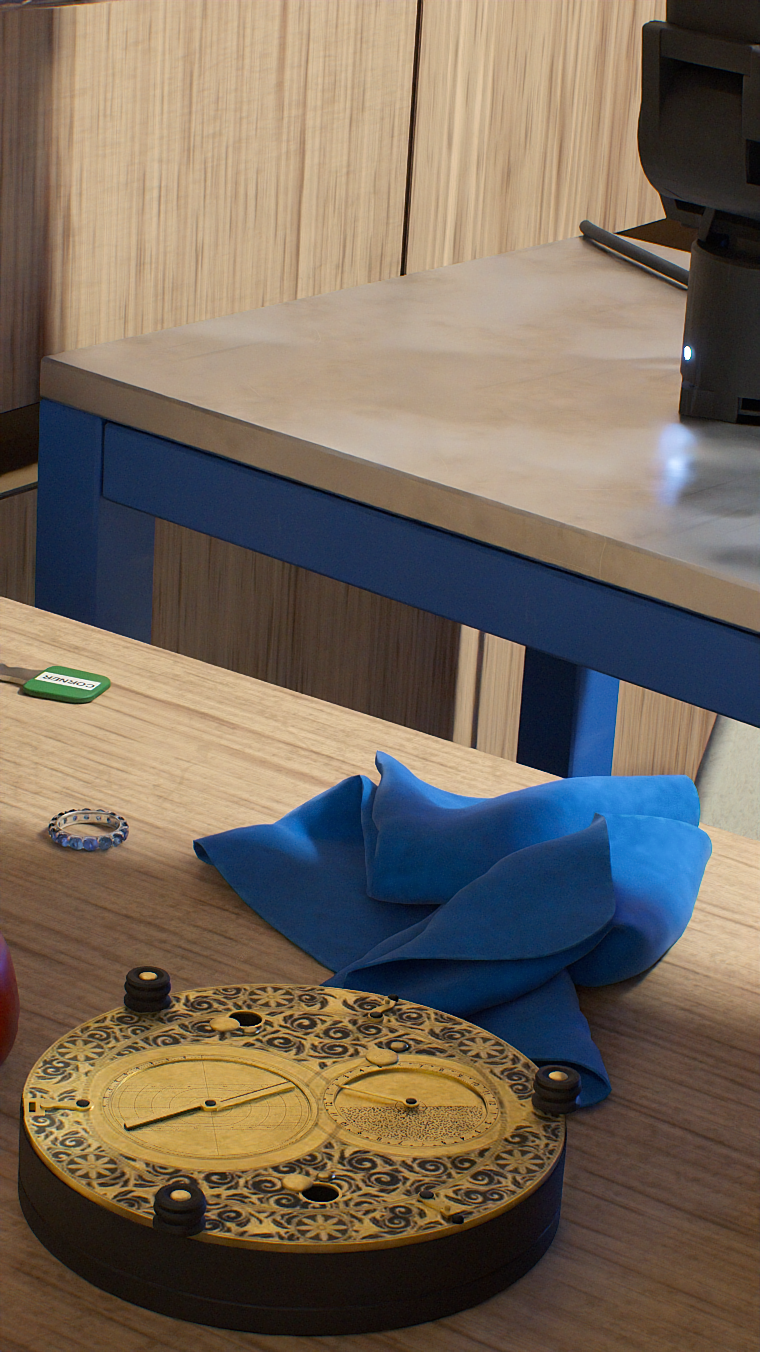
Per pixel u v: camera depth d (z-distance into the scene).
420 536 1.144
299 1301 0.699
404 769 0.940
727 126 1.165
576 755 1.531
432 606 1.147
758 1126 0.800
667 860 0.902
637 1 1.568
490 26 1.474
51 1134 0.731
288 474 1.176
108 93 1.276
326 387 1.231
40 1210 0.727
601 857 0.871
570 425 1.204
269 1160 0.726
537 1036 0.820
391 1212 0.709
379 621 1.525
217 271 1.360
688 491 1.139
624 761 1.750
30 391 1.284
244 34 1.334
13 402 1.277
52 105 1.252
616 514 1.111
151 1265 0.703
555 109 1.535
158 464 1.220
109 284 1.306
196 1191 0.698
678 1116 0.803
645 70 1.180
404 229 1.465
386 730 1.021
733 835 0.962
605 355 1.294
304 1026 0.786
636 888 0.883
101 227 1.293
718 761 1.517
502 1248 0.718
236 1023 0.784
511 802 0.903
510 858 0.872
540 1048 0.814
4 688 1.035
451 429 1.191
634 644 1.093
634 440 1.191
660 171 1.195
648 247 1.463
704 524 1.107
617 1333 0.711
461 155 1.482
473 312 1.343
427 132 1.456
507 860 0.871
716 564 1.070
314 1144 0.734
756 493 1.142
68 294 1.287
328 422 1.190
